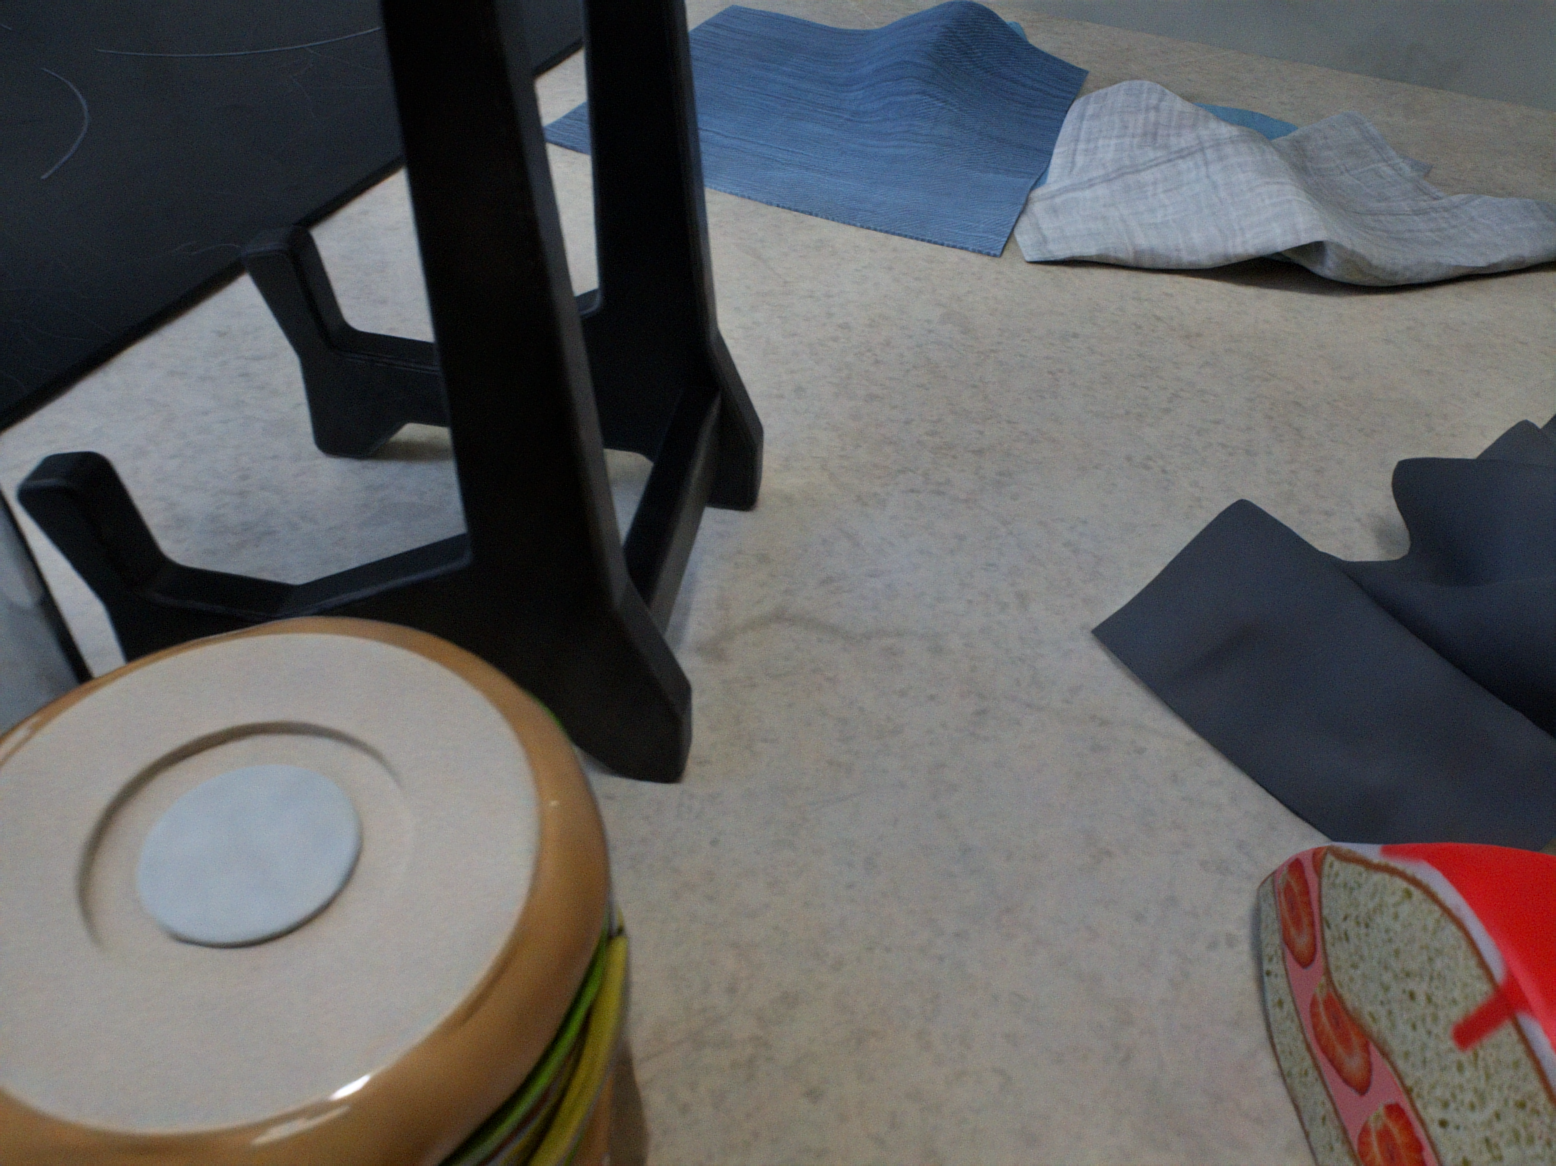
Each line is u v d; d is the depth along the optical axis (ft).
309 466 1.075
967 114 1.617
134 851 0.453
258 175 1.423
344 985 0.418
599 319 0.949
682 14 0.807
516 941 0.436
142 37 1.687
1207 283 1.391
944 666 0.946
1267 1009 0.745
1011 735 0.901
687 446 0.919
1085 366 1.256
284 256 0.950
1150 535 1.071
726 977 0.751
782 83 1.714
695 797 0.846
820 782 0.861
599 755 0.838
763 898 0.792
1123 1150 0.689
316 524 1.022
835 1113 0.695
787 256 1.383
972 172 1.527
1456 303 1.390
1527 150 1.704
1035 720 0.912
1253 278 1.405
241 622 0.796
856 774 0.868
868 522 1.063
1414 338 1.331
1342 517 1.104
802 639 0.959
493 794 0.474
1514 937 0.544
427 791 0.472
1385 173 1.590
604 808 0.835
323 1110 0.392
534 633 0.763
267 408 1.131
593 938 0.464
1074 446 1.157
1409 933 0.599
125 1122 0.384
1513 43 1.779
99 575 0.784
